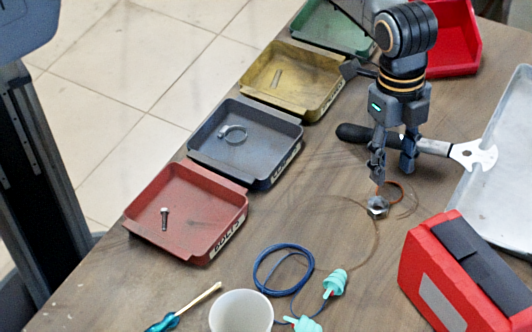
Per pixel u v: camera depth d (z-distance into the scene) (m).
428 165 1.352
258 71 1.490
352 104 1.445
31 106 1.503
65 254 1.797
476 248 1.098
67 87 2.754
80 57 2.841
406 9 1.116
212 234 1.286
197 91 2.710
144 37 2.886
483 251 1.096
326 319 1.188
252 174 1.355
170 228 1.297
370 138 1.366
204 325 1.193
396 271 1.231
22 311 1.931
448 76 1.468
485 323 1.029
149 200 1.324
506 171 1.331
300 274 1.237
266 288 1.211
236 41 2.848
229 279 1.239
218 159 1.379
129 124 2.636
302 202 1.319
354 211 1.303
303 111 1.389
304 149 1.387
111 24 2.937
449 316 1.097
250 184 1.302
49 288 1.839
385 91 1.174
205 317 1.201
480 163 1.343
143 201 1.313
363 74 1.224
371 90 1.192
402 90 1.165
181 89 2.720
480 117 1.409
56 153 1.599
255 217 1.306
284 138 1.399
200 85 2.726
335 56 1.466
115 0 3.018
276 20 2.903
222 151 1.389
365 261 1.244
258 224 1.298
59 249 1.777
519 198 1.297
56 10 1.179
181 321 1.199
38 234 1.714
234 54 2.808
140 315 1.209
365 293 1.211
